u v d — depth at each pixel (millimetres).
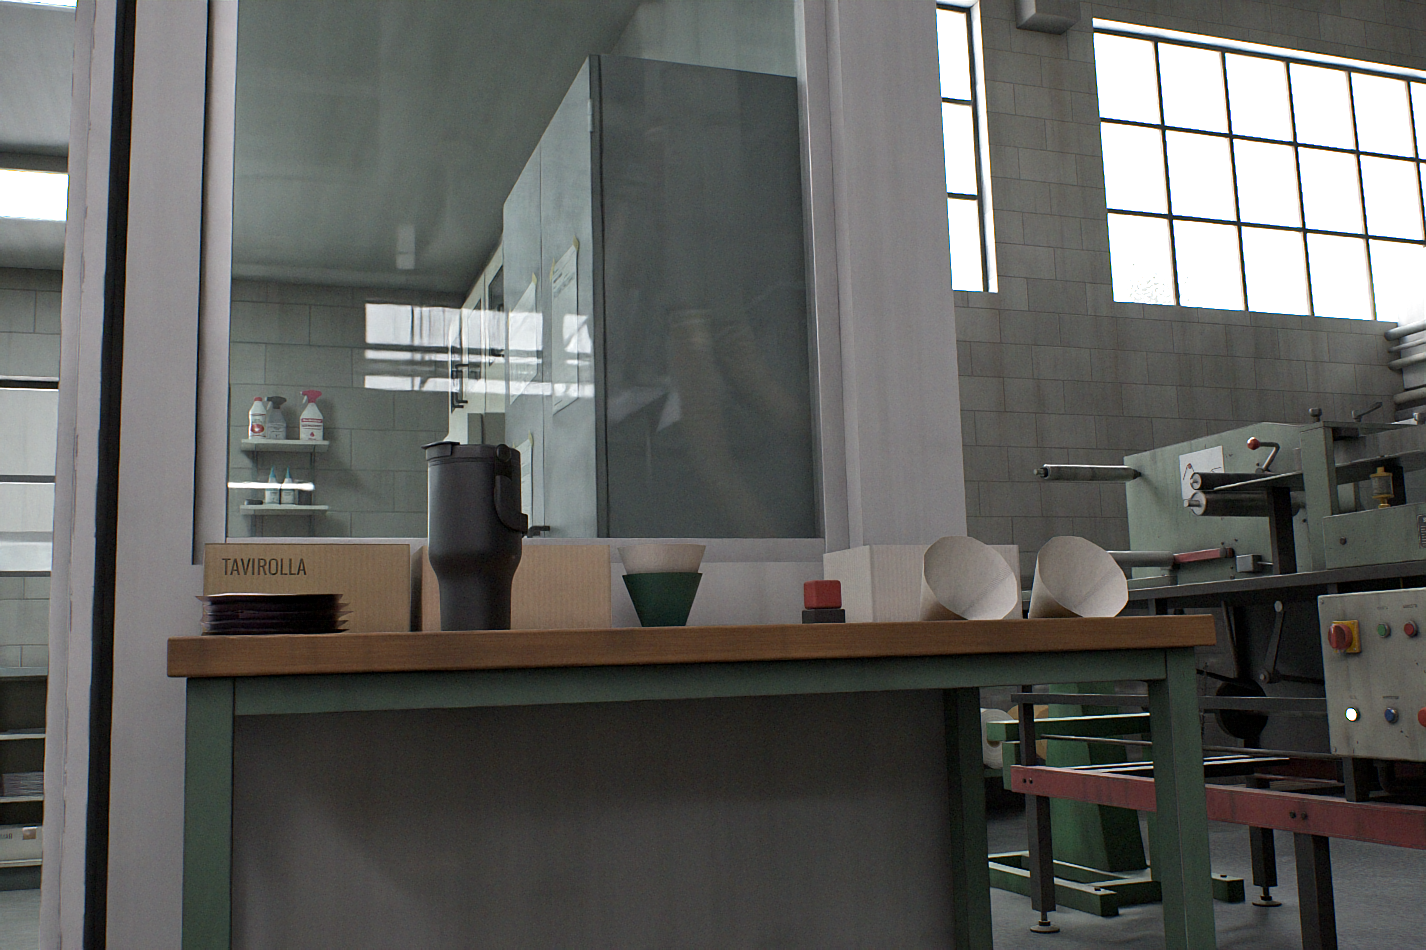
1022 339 7847
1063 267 8015
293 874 1926
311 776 1953
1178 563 4258
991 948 2182
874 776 2244
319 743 1964
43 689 5894
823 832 2200
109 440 2061
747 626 1517
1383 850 5436
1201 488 3659
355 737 1981
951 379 2401
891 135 2433
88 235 1950
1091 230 8122
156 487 1940
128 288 1966
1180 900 1685
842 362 2391
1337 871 4980
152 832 1873
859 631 1560
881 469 2330
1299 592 3500
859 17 2447
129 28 2158
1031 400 7807
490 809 2031
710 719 2164
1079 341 7977
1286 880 4833
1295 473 3335
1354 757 2808
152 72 2021
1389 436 3085
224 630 1376
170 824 1882
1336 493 3127
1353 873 4923
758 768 2179
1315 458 3165
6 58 4056
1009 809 7358
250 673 1337
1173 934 1696
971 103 8091
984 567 1805
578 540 2193
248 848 1911
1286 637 4364
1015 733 4346
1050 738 4152
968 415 7654
